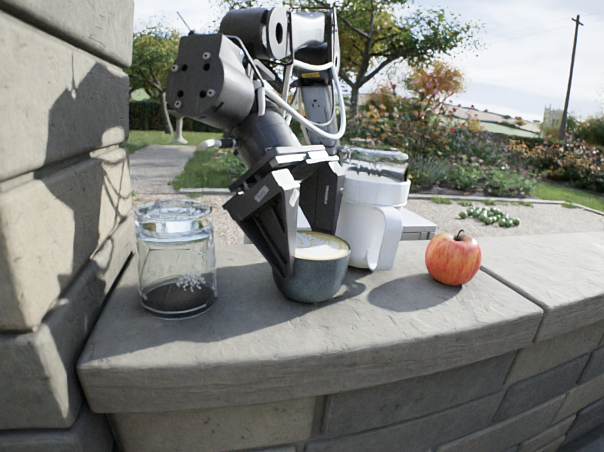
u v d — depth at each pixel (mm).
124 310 283
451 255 376
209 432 295
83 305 251
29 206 171
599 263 509
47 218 195
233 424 299
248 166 326
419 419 391
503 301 364
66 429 204
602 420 710
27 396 180
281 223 294
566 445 675
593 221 3100
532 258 513
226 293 338
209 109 247
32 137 169
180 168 3749
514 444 533
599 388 607
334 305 335
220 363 239
